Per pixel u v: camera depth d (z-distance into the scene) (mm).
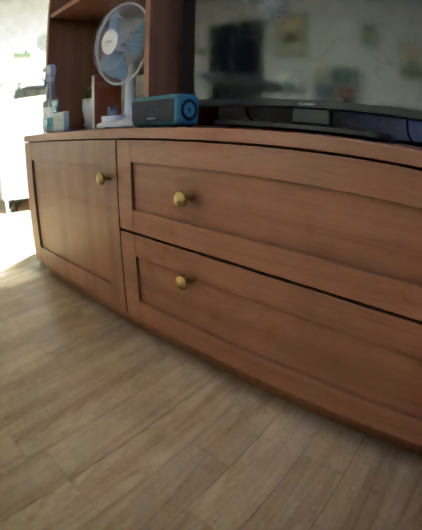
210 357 874
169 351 930
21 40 3825
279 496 520
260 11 657
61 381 787
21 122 2105
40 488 499
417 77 511
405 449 581
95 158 870
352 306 543
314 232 559
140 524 462
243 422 697
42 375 799
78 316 1075
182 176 706
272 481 552
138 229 832
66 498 490
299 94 675
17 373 793
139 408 727
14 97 4074
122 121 936
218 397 770
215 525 468
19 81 4046
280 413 719
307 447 624
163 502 508
